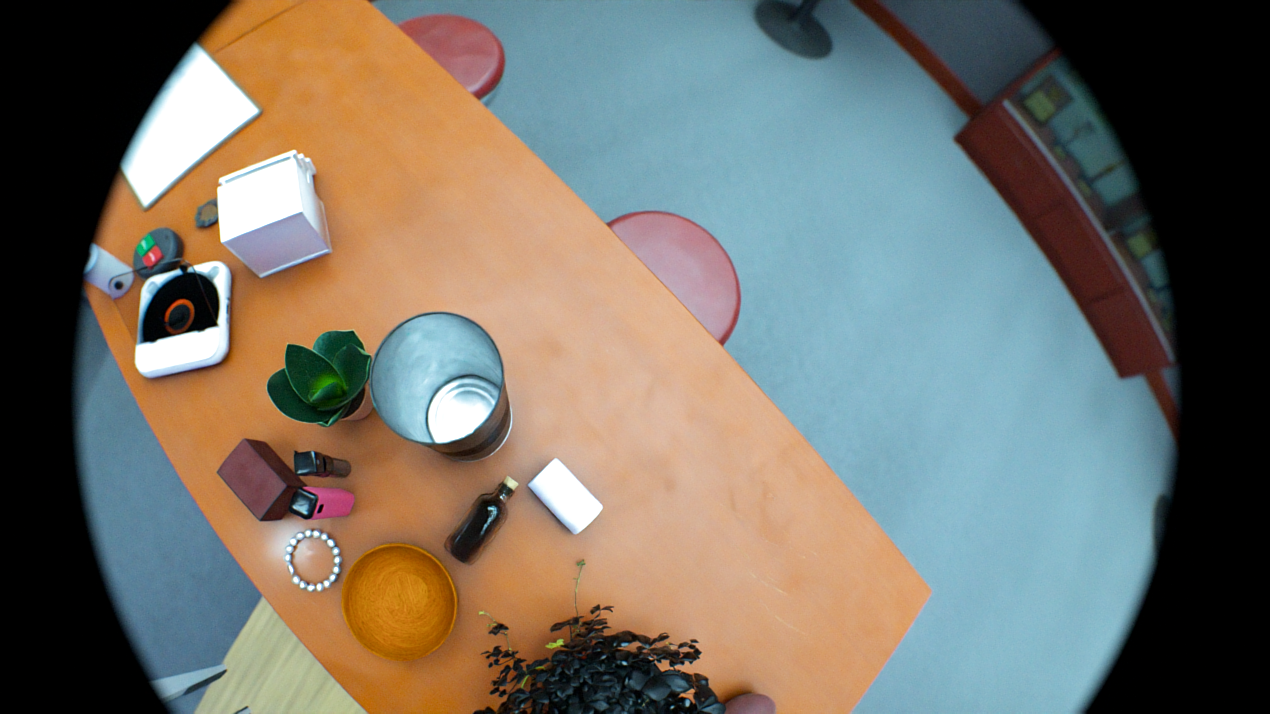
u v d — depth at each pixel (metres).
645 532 0.540
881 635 0.577
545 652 0.489
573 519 0.486
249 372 0.476
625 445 0.556
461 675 0.464
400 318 0.529
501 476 0.519
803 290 1.922
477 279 0.558
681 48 2.094
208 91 0.521
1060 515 2.054
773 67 2.208
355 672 0.439
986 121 2.202
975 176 2.432
